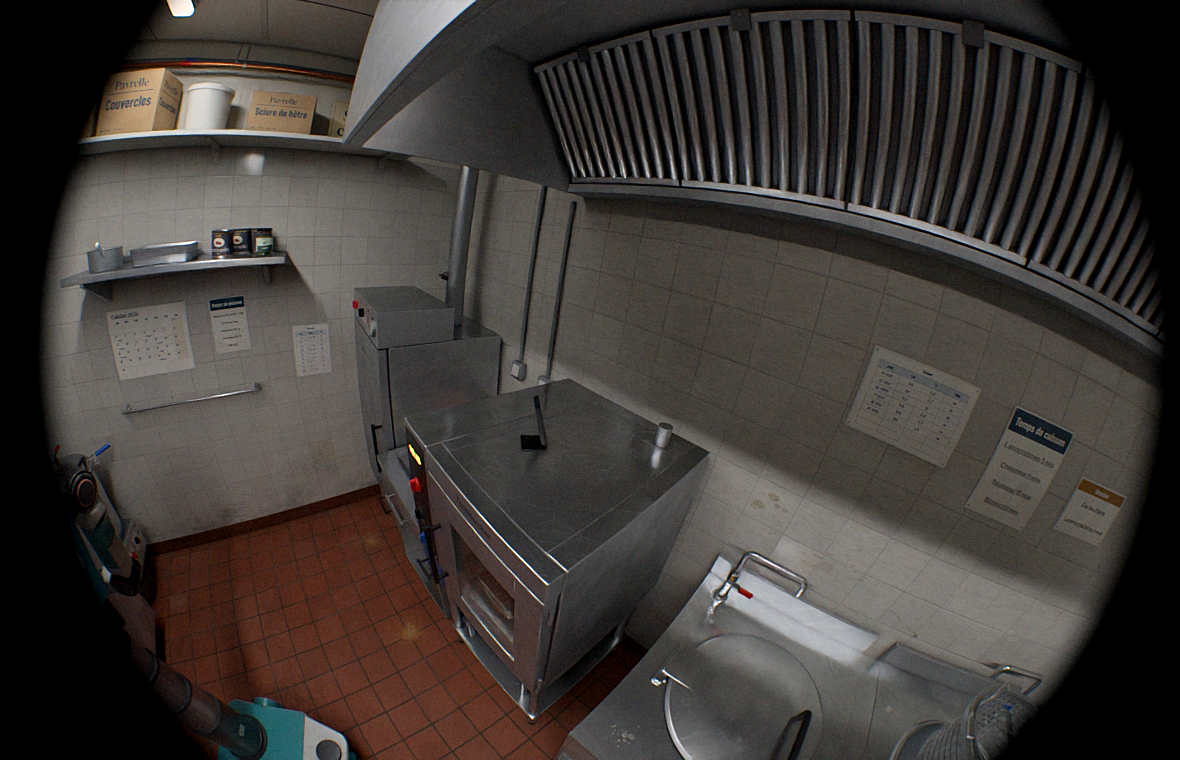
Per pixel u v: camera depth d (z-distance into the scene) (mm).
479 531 603
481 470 711
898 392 645
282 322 1289
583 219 1239
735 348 931
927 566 574
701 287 975
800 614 807
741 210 834
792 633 769
